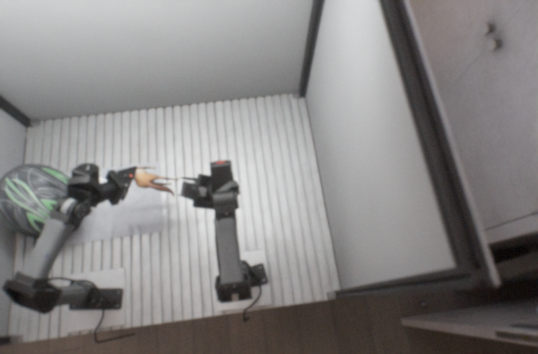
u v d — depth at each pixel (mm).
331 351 1979
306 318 2032
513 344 2003
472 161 1583
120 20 1122
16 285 912
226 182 968
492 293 2090
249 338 1994
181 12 1125
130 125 1598
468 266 470
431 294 2083
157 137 1581
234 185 960
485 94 1445
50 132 1568
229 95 1597
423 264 660
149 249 1412
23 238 1419
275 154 1549
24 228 1229
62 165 1520
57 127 1577
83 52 1231
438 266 605
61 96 1444
